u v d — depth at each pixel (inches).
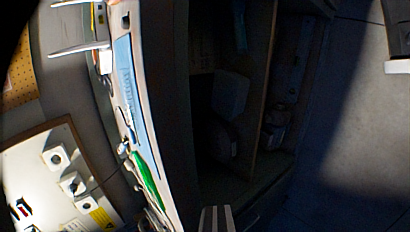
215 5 18.00
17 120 11.38
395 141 24.98
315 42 23.63
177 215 11.21
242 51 17.48
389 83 22.84
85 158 20.17
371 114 26.89
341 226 39.21
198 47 18.74
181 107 9.46
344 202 36.66
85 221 21.69
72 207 19.20
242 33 16.66
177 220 12.15
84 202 19.70
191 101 31.17
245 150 24.99
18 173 10.85
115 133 24.58
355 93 27.76
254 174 29.24
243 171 27.27
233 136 24.22
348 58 26.30
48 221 15.60
